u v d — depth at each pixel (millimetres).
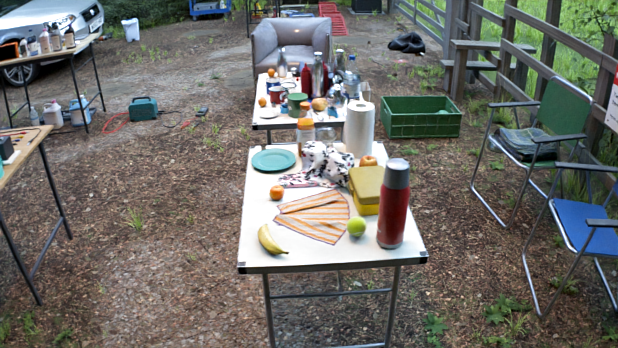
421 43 5816
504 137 2632
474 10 4397
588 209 2104
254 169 1885
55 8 5238
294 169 1884
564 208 2098
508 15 3728
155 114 4027
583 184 2830
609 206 2799
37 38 4936
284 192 1737
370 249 1452
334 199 1673
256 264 1391
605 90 2467
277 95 2448
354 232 1475
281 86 2500
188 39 6655
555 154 2552
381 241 1449
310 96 2548
